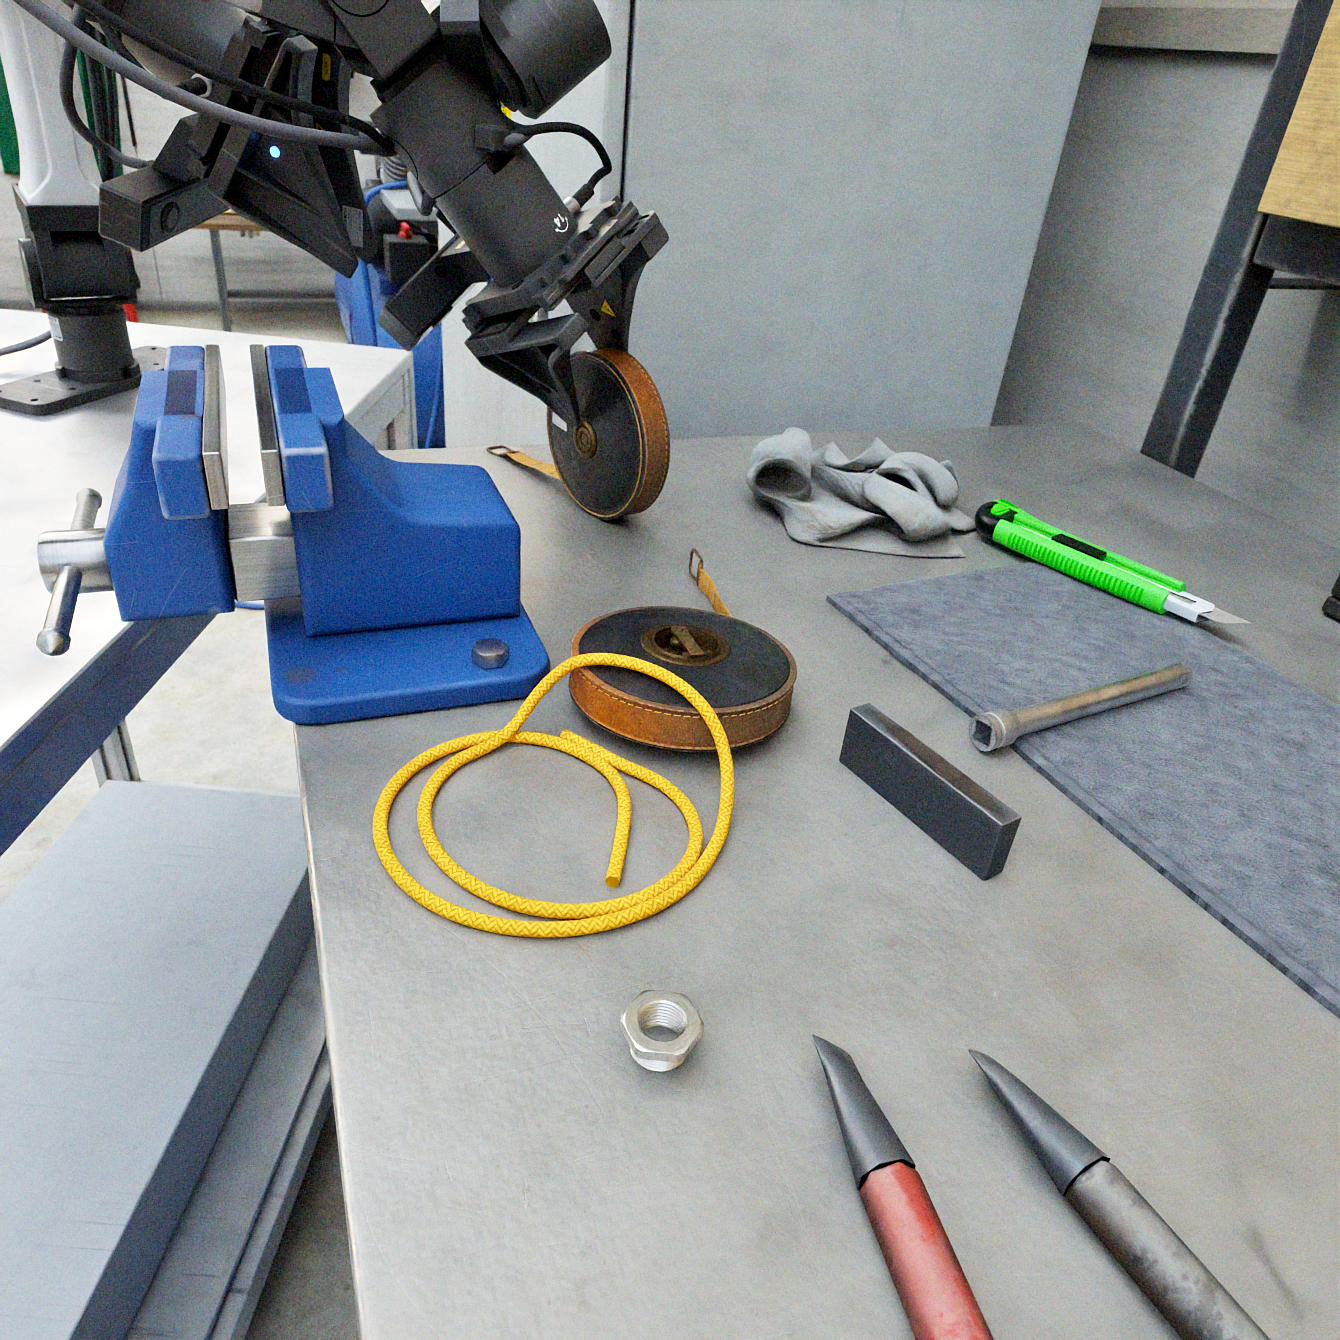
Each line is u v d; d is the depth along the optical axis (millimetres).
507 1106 300
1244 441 984
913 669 540
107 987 1033
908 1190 271
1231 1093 328
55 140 793
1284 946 383
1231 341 841
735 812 427
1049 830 436
